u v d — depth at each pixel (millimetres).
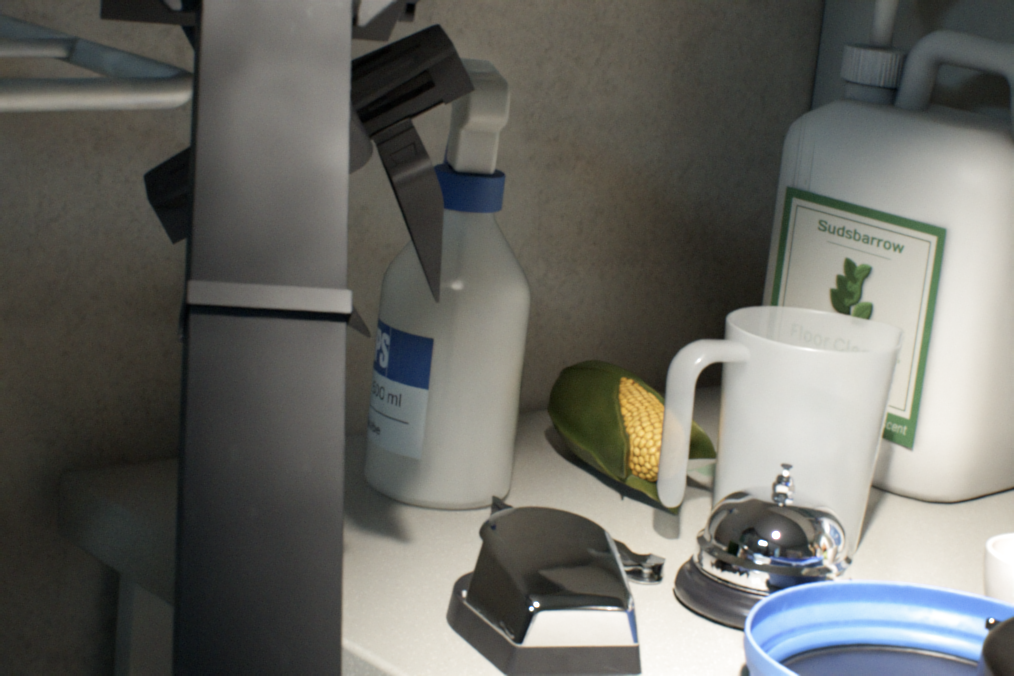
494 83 1240
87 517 1254
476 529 1259
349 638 1082
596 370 1389
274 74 594
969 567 1283
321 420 570
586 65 1485
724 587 1152
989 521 1372
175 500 1250
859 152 1401
